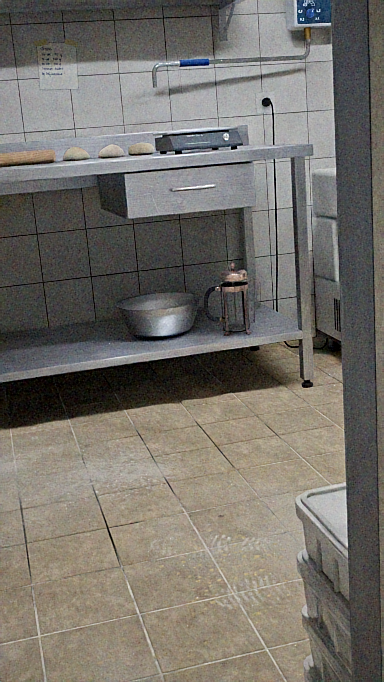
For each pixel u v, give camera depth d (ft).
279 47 11.071
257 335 9.634
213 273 11.562
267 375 10.499
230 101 11.065
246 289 9.621
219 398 9.740
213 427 8.793
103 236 11.035
